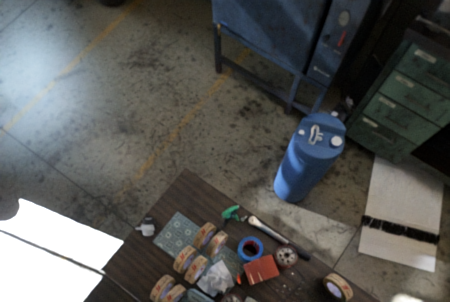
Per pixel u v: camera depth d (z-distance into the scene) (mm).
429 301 1799
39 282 1834
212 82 2192
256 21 1602
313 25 1416
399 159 1828
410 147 1697
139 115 2125
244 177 2004
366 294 965
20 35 2304
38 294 1816
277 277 979
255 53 2256
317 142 1367
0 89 2182
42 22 2335
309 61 1677
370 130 1778
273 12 1492
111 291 1028
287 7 1422
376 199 1957
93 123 2110
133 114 2127
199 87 2182
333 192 1975
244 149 2056
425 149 1835
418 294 1810
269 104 2145
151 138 2079
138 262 992
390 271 1845
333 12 1306
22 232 1913
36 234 1909
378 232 1901
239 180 1999
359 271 1845
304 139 1370
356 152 2048
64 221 1930
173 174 2011
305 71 1710
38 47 2275
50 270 1852
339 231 1909
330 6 1377
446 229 1911
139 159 2039
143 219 985
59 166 2027
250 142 2069
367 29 1557
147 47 2273
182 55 2253
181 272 925
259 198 1966
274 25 1552
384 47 1834
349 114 1872
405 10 1601
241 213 1034
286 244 980
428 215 1928
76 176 2009
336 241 1893
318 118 1356
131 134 2087
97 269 1853
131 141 2073
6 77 2208
